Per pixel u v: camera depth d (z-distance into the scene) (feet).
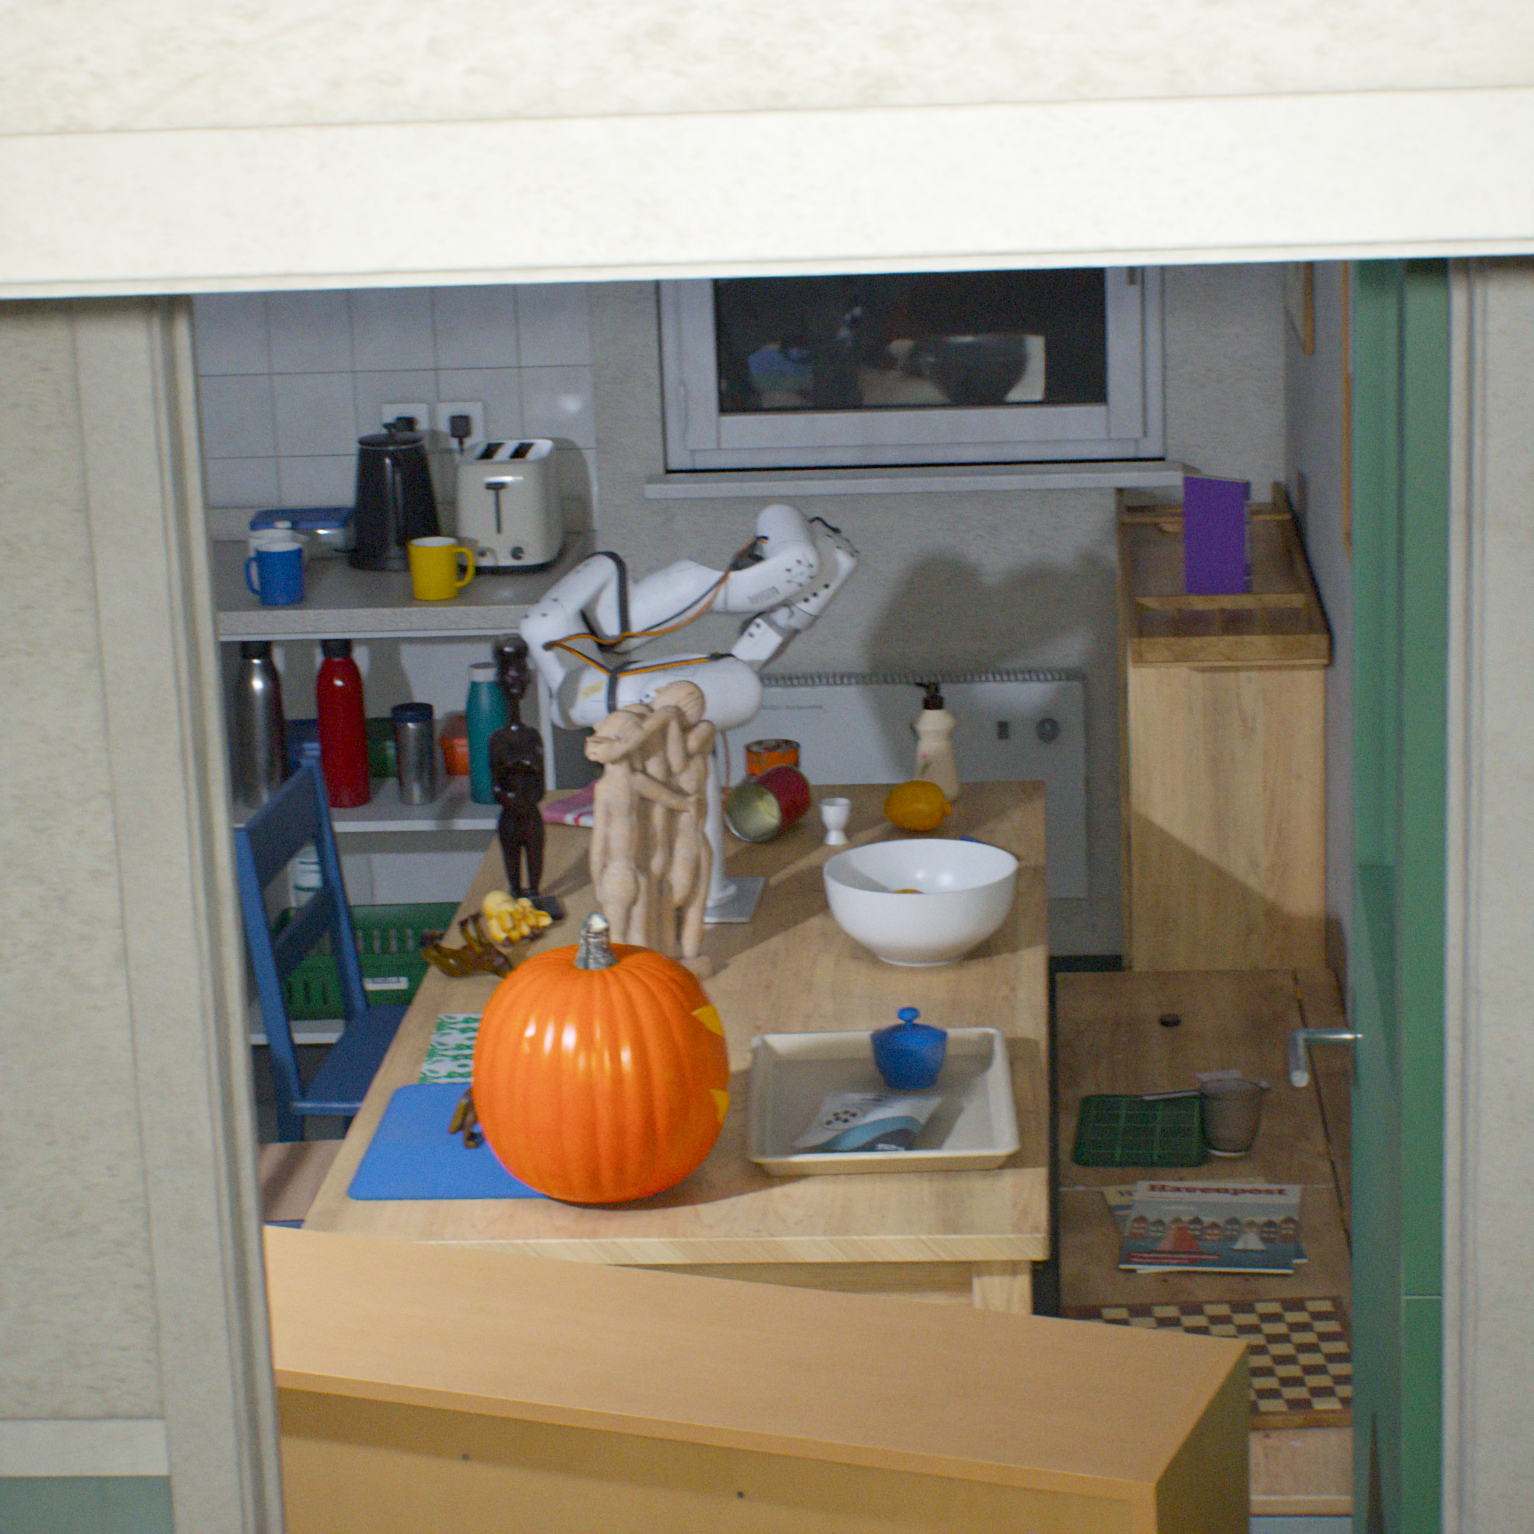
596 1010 13.314
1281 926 19.626
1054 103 4.386
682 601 17.753
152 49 4.464
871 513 22.662
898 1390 10.817
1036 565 22.677
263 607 21.094
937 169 4.411
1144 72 4.397
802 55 4.417
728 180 4.429
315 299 22.546
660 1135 13.367
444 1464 11.064
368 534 21.919
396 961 21.833
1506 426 8.454
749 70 4.425
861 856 16.524
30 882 8.976
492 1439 10.981
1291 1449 13.762
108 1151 9.135
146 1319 9.239
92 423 8.658
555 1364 11.081
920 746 18.519
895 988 15.848
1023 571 22.691
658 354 22.524
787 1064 14.963
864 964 16.173
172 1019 9.009
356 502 21.983
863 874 16.536
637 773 15.663
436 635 21.114
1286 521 21.232
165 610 8.758
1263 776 19.432
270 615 21.010
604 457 22.681
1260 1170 16.415
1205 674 19.318
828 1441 10.514
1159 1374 10.854
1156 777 19.469
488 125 4.432
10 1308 9.255
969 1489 10.450
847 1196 13.616
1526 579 8.537
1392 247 4.429
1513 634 8.570
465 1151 14.168
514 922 16.626
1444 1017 9.039
